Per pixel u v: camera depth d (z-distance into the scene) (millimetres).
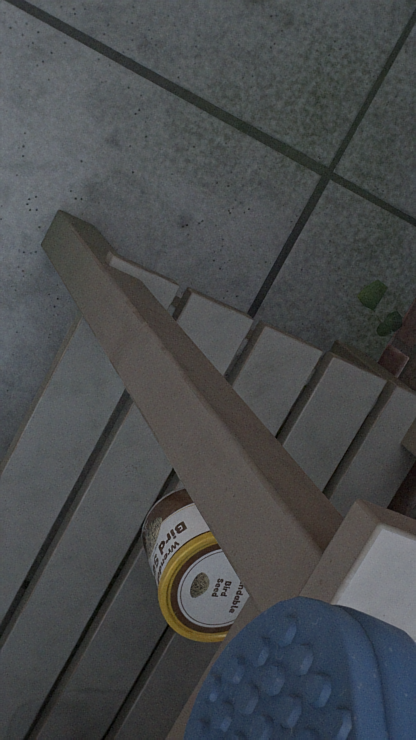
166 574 858
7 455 901
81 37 987
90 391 892
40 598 958
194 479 544
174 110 1041
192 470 550
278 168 1099
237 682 97
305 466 993
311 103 1082
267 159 1092
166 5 998
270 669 92
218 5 1014
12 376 1097
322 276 1164
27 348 1090
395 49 1089
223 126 1063
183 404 592
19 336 1082
